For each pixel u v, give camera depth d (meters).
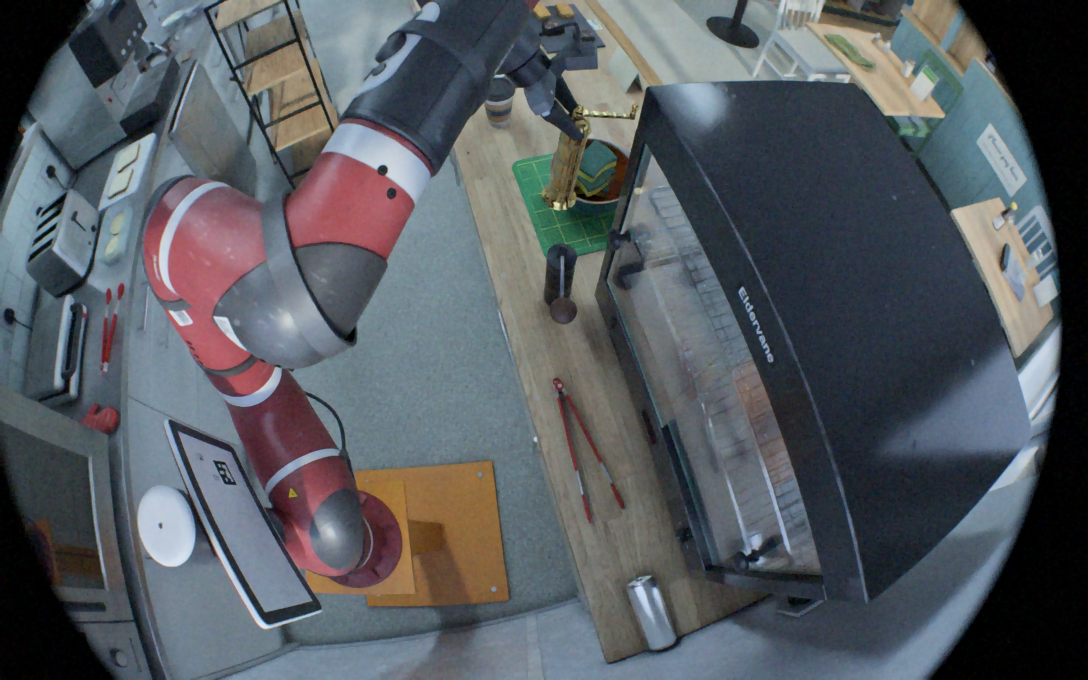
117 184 1.205
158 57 1.587
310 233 0.308
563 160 0.727
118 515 0.809
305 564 0.617
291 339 0.310
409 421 1.845
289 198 0.325
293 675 0.990
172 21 1.726
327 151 0.329
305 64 1.635
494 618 1.544
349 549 0.600
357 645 1.418
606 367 0.974
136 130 1.353
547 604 1.566
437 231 2.186
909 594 0.415
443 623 1.533
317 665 1.123
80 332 0.920
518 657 0.961
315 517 0.571
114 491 0.833
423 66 0.328
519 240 1.092
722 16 3.026
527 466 1.777
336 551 0.589
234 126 2.066
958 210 1.403
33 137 0.726
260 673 0.996
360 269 0.328
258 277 0.296
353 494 0.622
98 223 1.152
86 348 0.986
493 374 1.921
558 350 0.989
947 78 1.759
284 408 0.621
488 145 1.210
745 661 0.518
